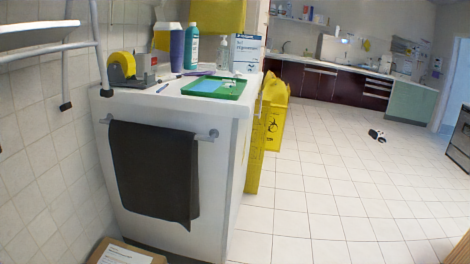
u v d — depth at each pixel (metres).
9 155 0.386
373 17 3.646
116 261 0.703
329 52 3.578
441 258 0.963
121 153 0.675
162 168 0.672
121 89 0.690
